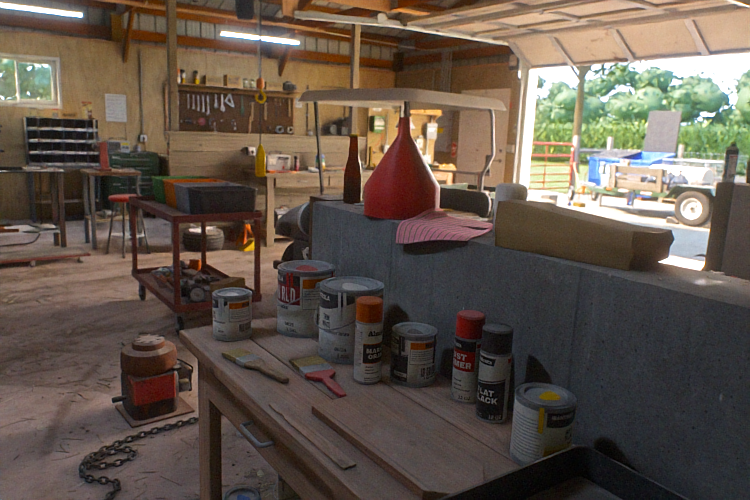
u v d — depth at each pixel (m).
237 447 2.656
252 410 1.342
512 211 1.301
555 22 6.966
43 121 8.181
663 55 7.127
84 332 4.010
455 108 5.582
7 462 2.471
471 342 1.318
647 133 14.862
